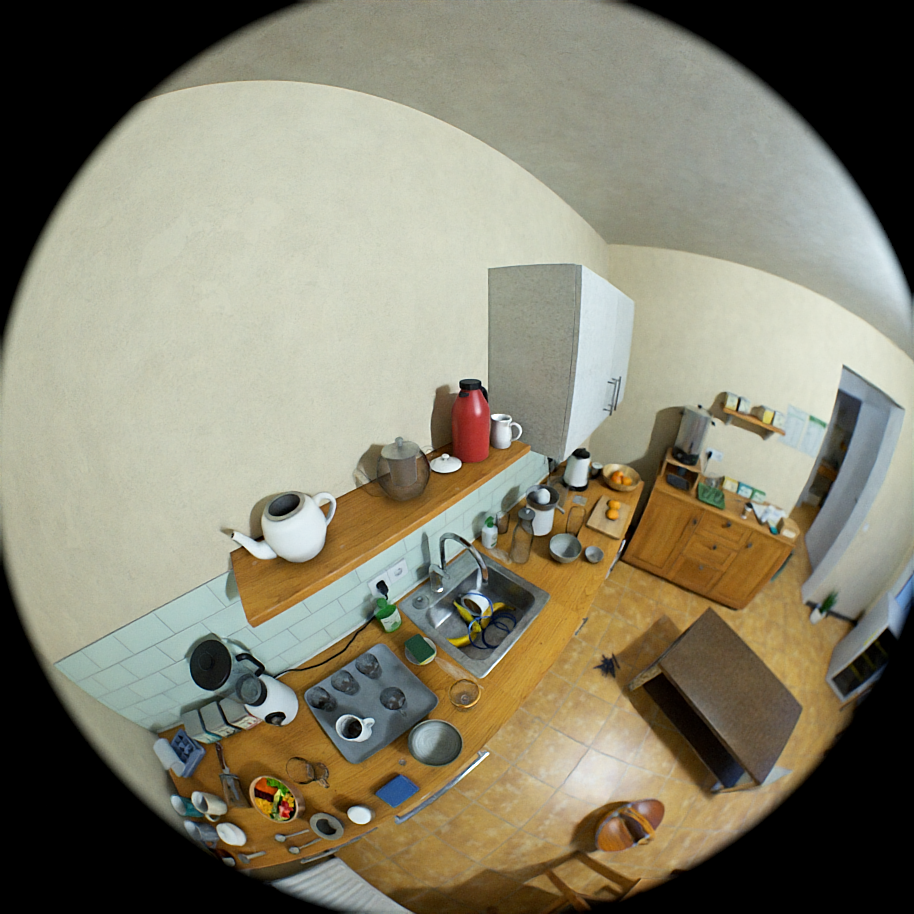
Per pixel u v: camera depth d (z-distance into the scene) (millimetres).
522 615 1014
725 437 1461
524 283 722
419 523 590
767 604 1128
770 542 979
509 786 651
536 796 568
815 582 815
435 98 296
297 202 327
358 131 305
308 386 515
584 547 1150
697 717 623
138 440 251
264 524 408
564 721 978
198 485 373
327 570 449
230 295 323
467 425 738
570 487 1538
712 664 736
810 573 1064
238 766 215
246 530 477
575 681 1204
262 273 352
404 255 562
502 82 227
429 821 448
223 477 416
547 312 715
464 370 863
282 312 416
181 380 303
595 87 176
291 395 492
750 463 1333
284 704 447
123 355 188
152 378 253
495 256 786
